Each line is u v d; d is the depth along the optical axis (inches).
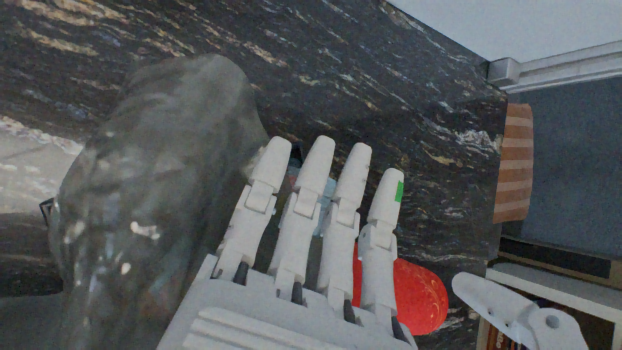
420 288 8.34
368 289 4.80
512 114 33.24
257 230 4.53
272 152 5.23
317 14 10.65
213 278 3.51
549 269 50.60
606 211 36.69
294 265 4.36
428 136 14.06
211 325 2.55
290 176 8.25
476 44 14.62
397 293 7.69
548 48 14.11
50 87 7.11
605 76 13.58
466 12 12.22
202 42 8.76
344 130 11.57
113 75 7.72
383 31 12.26
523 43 13.97
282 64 10.09
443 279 15.31
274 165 5.16
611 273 44.23
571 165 39.89
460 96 15.11
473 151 15.96
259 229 4.58
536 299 41.33
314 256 9.17
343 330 3.51
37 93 7.00
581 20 11.75
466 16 12.49
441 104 14.40
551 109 42.21
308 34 10.52
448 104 14.66
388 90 12.60
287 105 10.27
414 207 13.87
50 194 7.23
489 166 16.83
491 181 17.03
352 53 11.54
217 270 3.81
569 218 39.16
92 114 7.55
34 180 7.07
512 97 41.01
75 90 7.35
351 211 5.64
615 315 32.18
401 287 7.85
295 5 10.20
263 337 2.71
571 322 3.45
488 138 16.61
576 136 40.21
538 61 15.23
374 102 12.25
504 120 17.33
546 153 41.89
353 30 11.49
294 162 9.46
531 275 43.16
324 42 10.87
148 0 8.01
